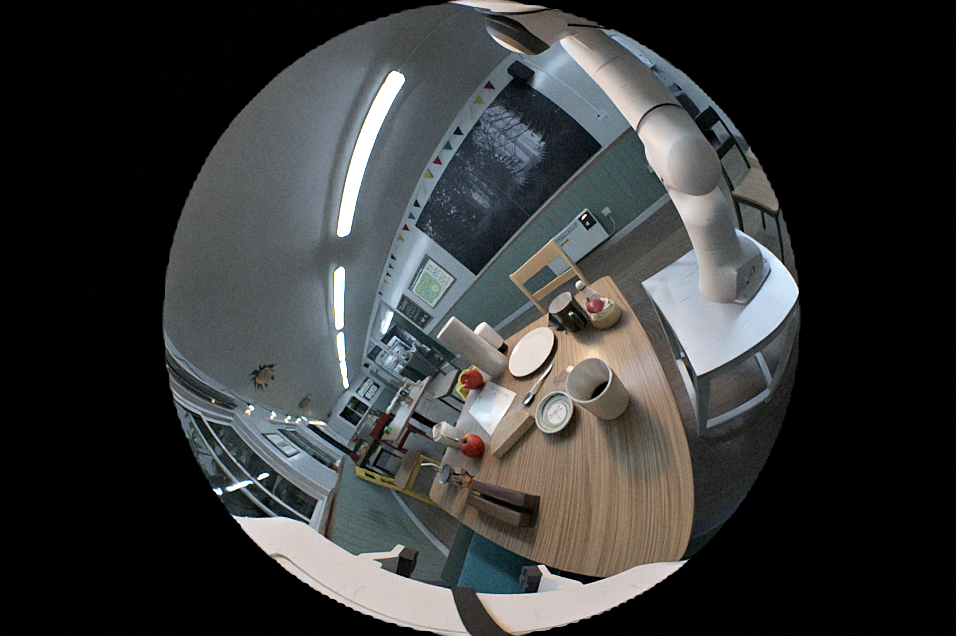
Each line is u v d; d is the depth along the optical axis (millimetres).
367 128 747
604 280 485
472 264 2531
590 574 66
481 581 194
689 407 458
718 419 268
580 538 126
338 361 3884
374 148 1001
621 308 367
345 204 1180
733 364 151
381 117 735
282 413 1754
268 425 1005
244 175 282
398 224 2388
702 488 192
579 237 1796
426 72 607
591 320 395
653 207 1342
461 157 1645
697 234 189
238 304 683
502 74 909
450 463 487
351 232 1597
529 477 273
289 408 2284
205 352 400
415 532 859
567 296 470
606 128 1036
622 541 85
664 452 135
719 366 170
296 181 654
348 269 2031
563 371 407
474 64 718
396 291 3351
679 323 295
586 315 441
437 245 2494
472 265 2541
